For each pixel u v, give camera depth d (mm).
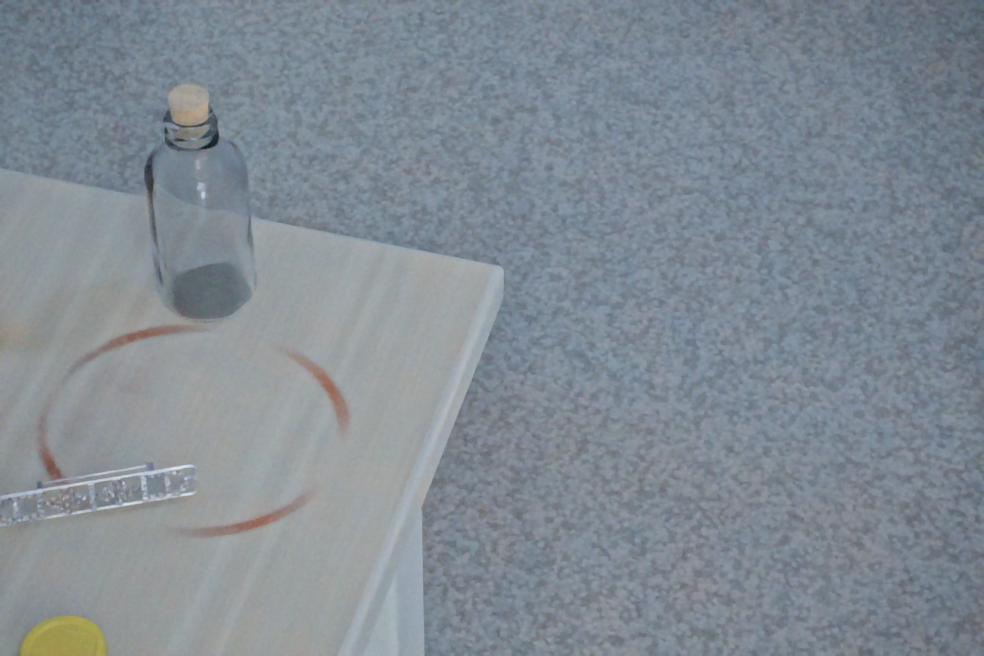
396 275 1012
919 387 1665
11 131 1842
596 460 1617
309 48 1914
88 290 1005
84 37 1921
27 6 1947
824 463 1617
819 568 1555
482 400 1654
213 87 1880
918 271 1744
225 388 967
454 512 1585
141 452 943
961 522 1582
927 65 1904
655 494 1597
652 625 1522
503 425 1638
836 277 1739
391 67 1898
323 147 1833
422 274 1013
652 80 1890
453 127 1850
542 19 1941
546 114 1861
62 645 873
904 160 1827
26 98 1869
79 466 938
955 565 1557
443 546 1565
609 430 1636
